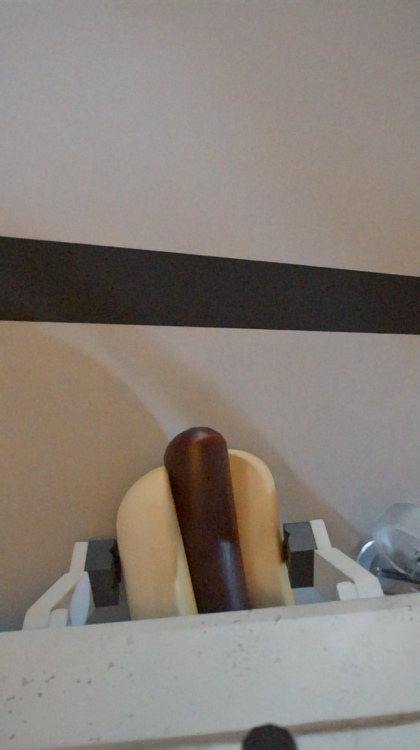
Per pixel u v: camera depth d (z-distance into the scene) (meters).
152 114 0.281
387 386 0.327
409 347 0.339
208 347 0.279
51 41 0.262
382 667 0.164
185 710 0.157
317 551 0.216
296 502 0.290
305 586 0.225
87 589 0.216
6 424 0.233
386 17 0.366
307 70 0.330
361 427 0.315
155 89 0.283
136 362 0.261
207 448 0.216
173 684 0.164
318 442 0.301
